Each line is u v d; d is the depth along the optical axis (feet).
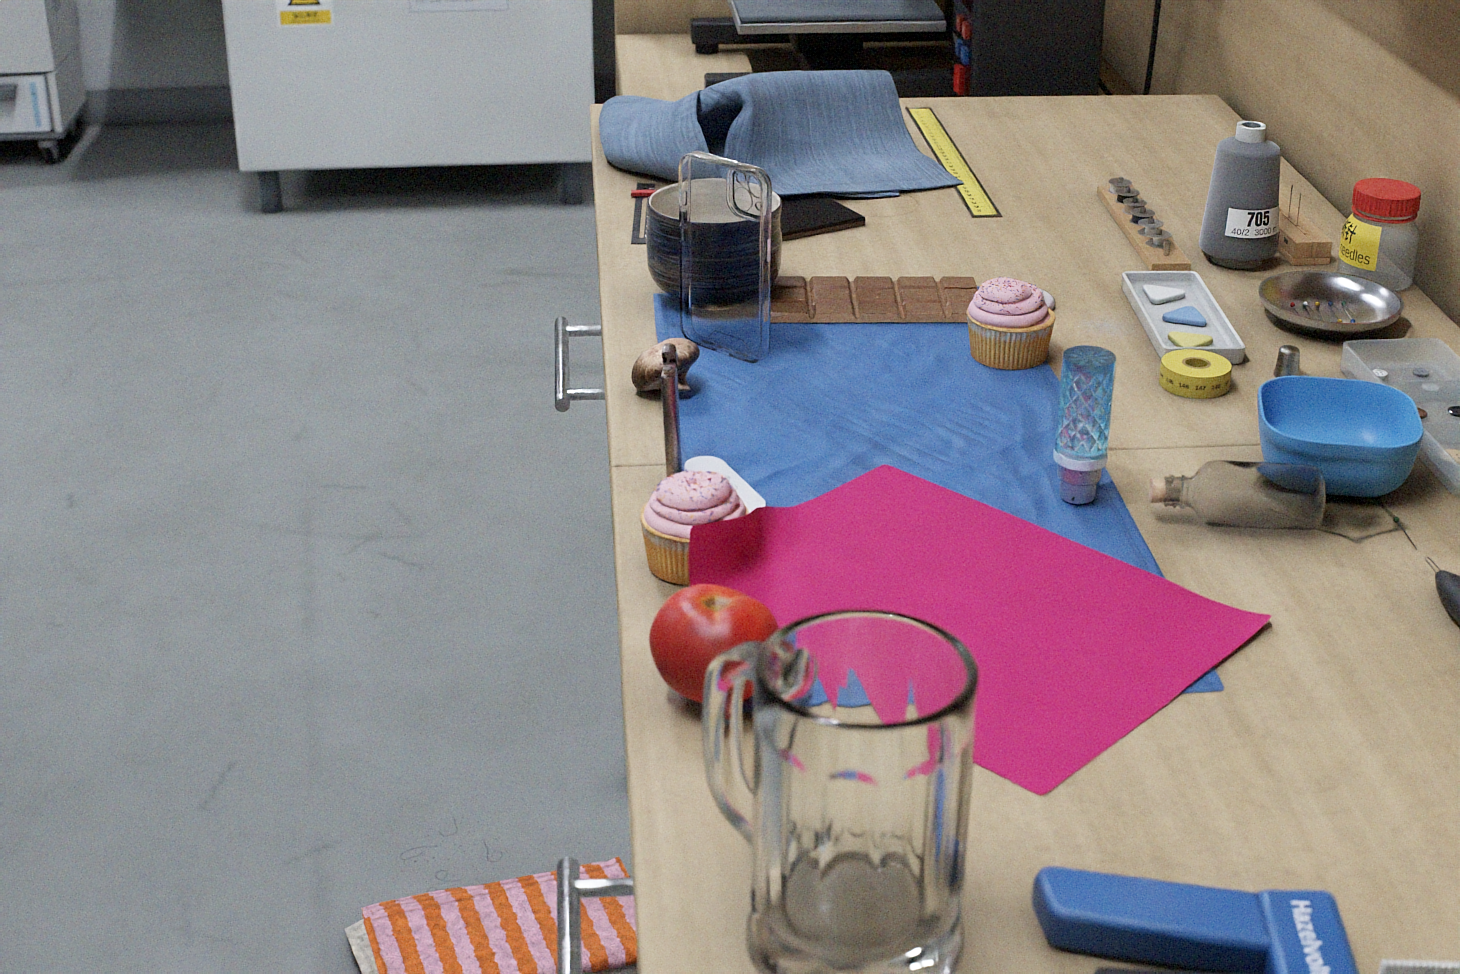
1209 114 6.368
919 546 3.782
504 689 8.115
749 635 3.185
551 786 7.519
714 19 7.945
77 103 14.509
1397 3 5.157
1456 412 4.304
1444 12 4.871
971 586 3.648
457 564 9.036
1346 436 4.149
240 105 12.818
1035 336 4.491
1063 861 2.934
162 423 10.352
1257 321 4.807
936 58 7.930
